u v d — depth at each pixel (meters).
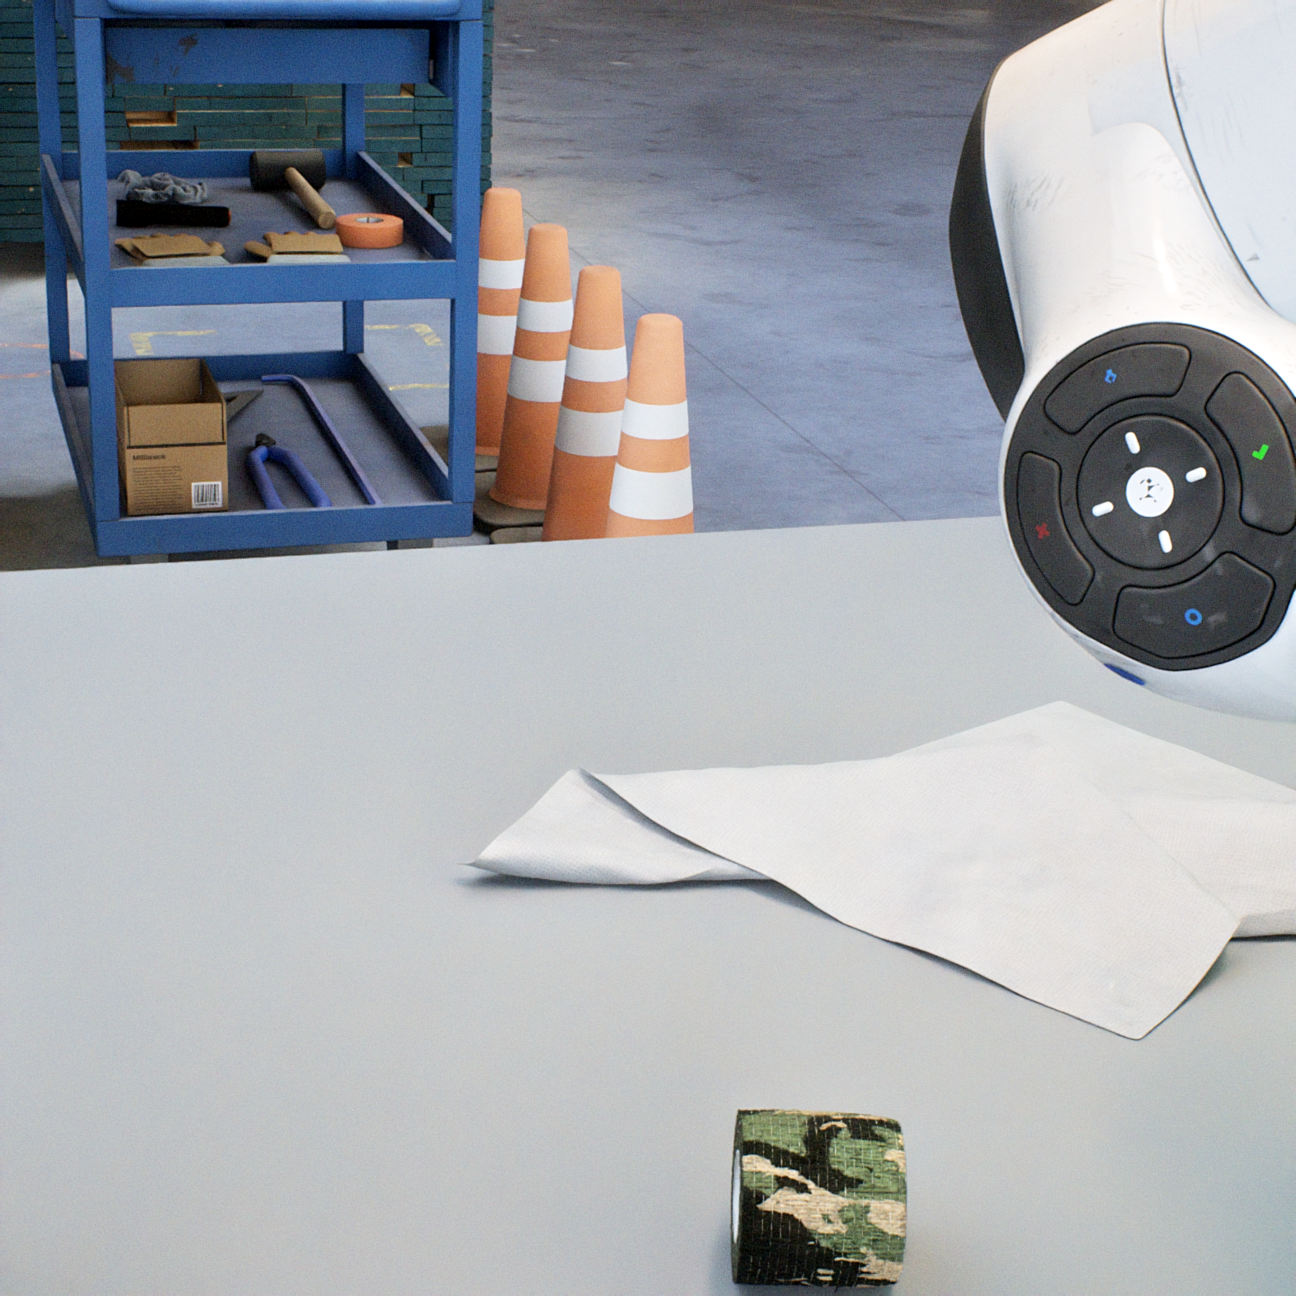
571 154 6.963
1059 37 0.561
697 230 6.038
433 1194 0.789
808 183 6.700
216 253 3.221
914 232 6.132
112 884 0.981
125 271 2.997
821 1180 0.726
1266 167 0.517
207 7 2.826
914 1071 0.873
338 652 1.228
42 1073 0.847
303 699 1.169
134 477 3.233
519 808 1.065
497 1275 0.750
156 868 0.996
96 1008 0.890
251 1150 0.808
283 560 1.353
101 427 3.059
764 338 5.037
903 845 1.020
